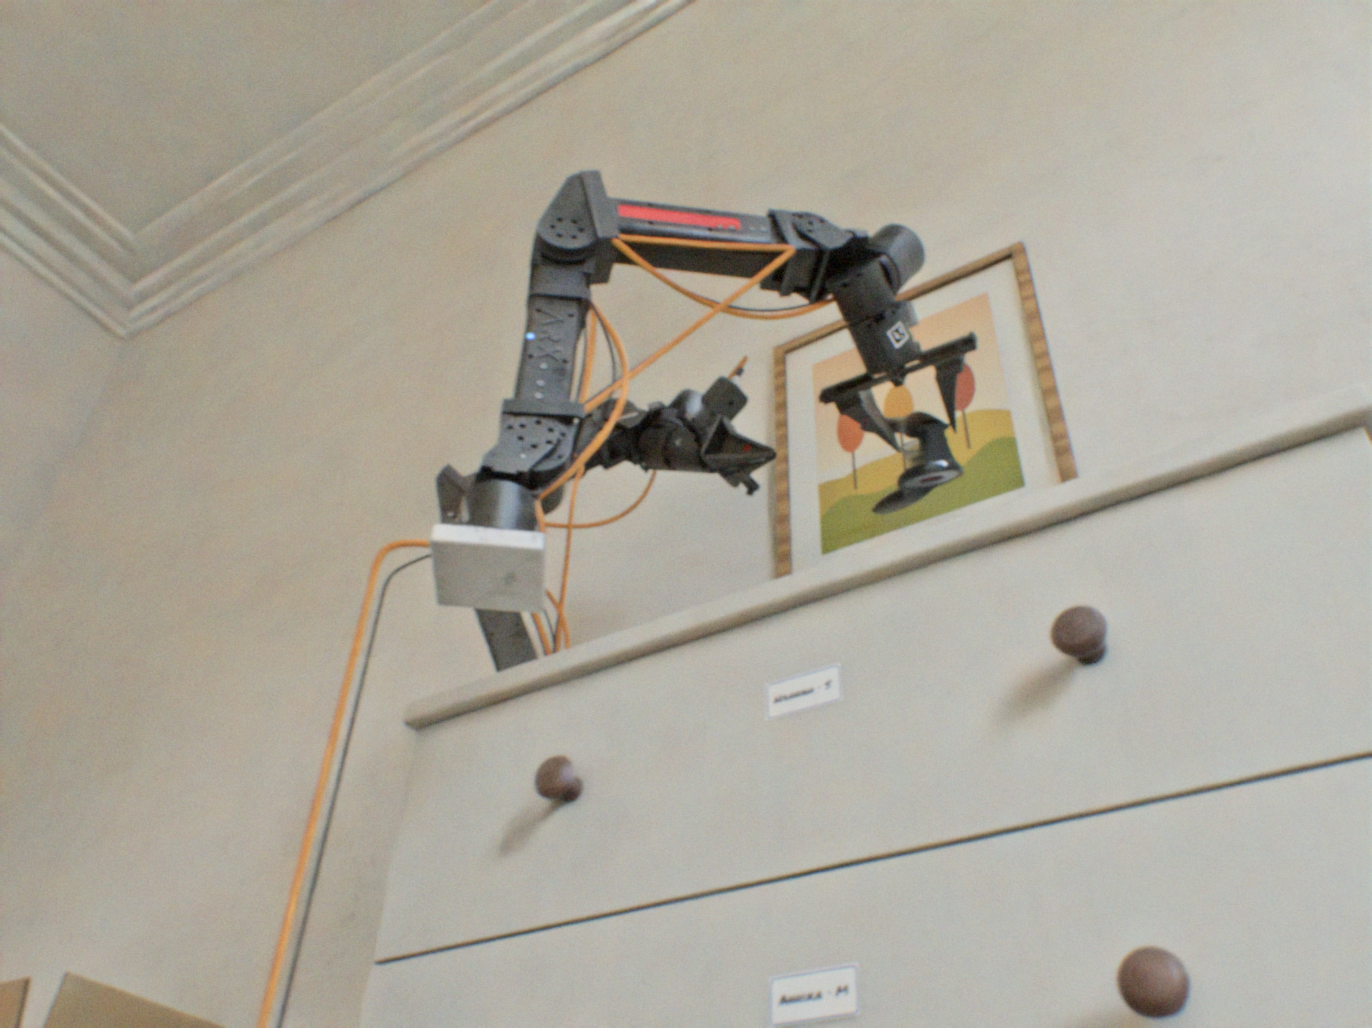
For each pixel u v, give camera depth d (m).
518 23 2.967
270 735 2.034
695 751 0.854
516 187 2.732
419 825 0.971
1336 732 0.622
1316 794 0.611
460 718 1.018
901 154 1.973
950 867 0.698
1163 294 1.494
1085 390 1.477
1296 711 0.640
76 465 3.296
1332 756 0.617
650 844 0.830
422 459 2.275
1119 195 1.637
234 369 3.054
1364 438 0.706
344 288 2.955
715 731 0.855
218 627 2.344
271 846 1.861
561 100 2.869
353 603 2.124
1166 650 0.700
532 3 2.927
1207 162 1.580
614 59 2.833
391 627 2.017
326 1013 1.593
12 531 3.148
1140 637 0.714
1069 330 1.548
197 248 3.514
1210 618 0.696
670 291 2.126
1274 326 1.376
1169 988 0.569
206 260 3.517
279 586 2.303
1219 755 0.649
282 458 2.610
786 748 0.812
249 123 3.278
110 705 2.409
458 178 2.948
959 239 1.770
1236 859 0.614
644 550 1.767
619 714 0.917
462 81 3.071
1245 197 1.510
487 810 0.937
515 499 0.923
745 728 0.841
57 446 3.348
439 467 2.224
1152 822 0.648
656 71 2.668
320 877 1.755
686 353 1.992
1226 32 1.703
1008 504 0.809
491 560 0.888
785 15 2.478
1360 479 0.693
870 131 2.062
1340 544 0.678
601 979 0.789
